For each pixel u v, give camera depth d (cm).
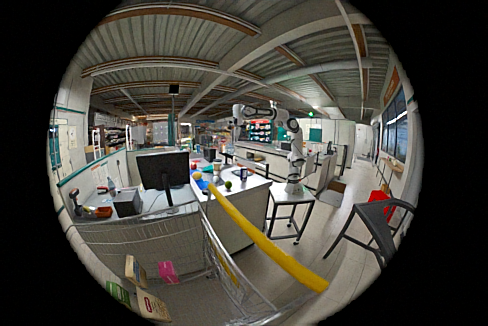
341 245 77.4
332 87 402.5
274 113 92.6
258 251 103.8
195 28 168.1
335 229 108.3
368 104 325.6
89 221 23.6
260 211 101.7
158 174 58.7
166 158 58.6
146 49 190.9
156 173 57.9
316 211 161.0
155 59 232.8
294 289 47.4
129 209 44.4
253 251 104.3
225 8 113.4
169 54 246.6
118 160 120.6
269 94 729.1
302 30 105.3
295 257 86.4
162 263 35.1
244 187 90.3
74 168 114.7
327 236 101.9
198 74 429.2
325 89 399.2
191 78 480.1
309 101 666.4
